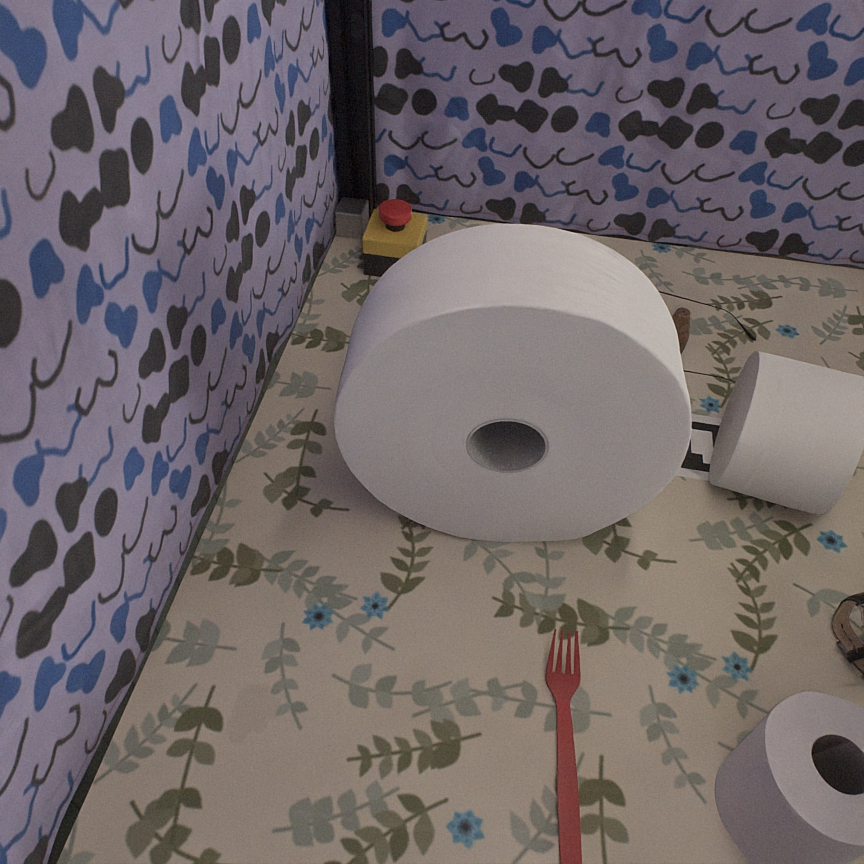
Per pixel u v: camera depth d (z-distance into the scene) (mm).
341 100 881
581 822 533
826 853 460
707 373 839
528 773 553
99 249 454
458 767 554
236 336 696
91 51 416
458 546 678
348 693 586
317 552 668
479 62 867
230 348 687
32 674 455
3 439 389
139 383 530
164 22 485
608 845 524
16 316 385
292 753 555
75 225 426
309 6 750
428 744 564
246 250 701
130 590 561
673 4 792
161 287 539
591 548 683
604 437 562
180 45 510
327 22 830
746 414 644
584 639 624
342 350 840
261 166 694
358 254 957
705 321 898
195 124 549
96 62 422
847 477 628
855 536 703
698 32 804
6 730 438
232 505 698
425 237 941
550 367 512
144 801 530
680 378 516
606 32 821
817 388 640
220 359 668
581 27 819
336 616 629
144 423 546
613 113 883
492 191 988
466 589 650
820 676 611
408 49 870
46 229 399
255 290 742
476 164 963
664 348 512
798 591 662
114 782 538
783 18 781
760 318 906
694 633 632
